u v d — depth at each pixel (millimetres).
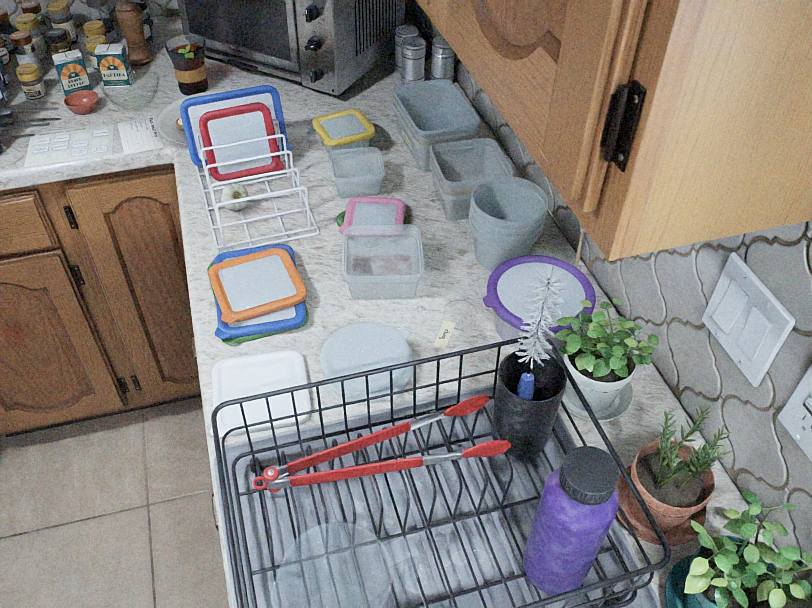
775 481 826
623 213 482
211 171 1306
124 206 1503
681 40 397
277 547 830
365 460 915
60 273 1565
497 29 587
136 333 1751
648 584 729
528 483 895
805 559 688
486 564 820
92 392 1851
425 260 1195
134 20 1582
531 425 839
